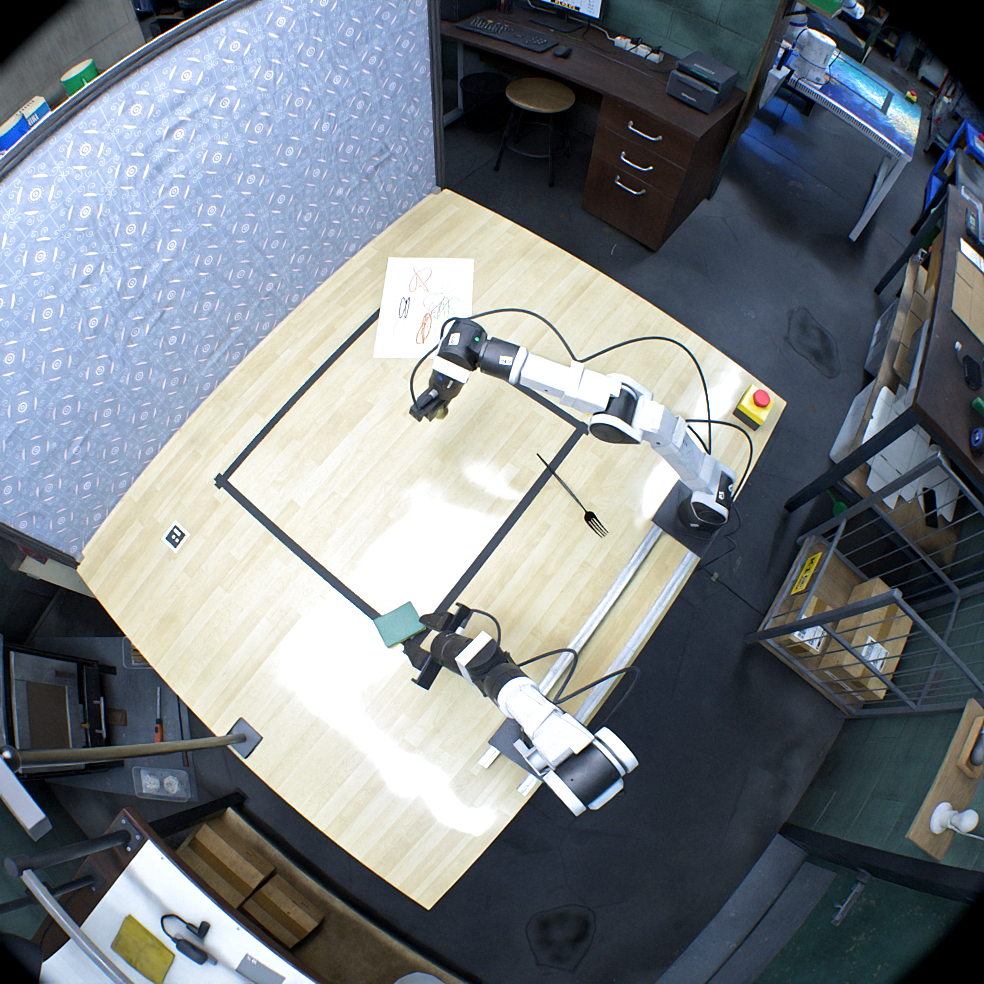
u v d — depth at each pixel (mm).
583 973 1484
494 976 1486
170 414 1149
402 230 1382
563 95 2126
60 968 757
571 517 1149
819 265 2424
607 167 2110
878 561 1946
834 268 2426
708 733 1763
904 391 1785
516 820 1682
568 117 2633
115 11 723
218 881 1350
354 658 1061
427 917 1565
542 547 1130
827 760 1683
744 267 2383
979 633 1239
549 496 1162
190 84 638
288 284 1221
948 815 812
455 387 951
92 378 884
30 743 1163
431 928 1551
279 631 1074
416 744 1012
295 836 1647
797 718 1767
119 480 1114
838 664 1599
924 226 1846
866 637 1600
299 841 1642
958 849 781
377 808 972
